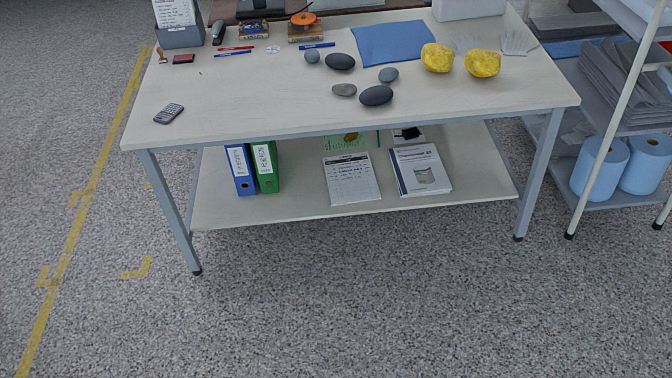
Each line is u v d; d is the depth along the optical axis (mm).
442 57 1710
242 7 2224
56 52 3665
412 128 2358
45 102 3191
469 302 1970
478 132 2359
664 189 2114
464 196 2072
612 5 1677
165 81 1842
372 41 1947
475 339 1857
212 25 2169
